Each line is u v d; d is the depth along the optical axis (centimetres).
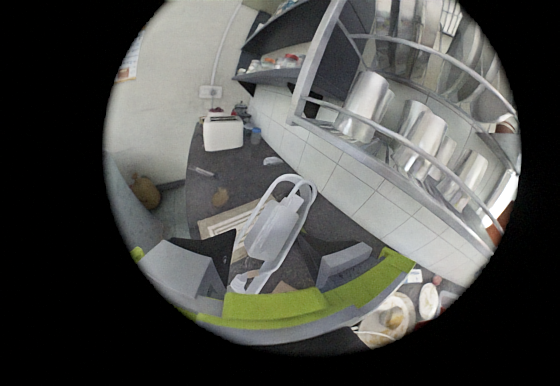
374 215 36.8
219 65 59.2
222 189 34.6
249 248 5.8
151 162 34.1
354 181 41.8
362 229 39.0
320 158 51.6
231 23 38.3
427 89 15.3
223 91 77.2
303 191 13.3
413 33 6.8
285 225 8.3
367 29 21.8
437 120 7.1
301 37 39.6
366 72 11.9
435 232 17.8
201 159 40.8
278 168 61.0
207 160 42.6
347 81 32.9
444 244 12.8
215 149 49.2
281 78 26.2
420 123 9.2
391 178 8.6
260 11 42.5
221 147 51.8
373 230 37.0
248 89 86.0
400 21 5.5
